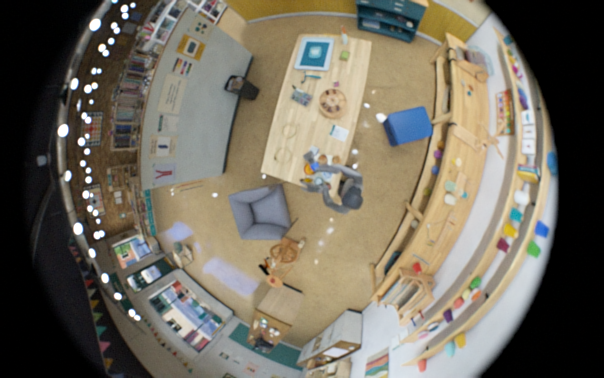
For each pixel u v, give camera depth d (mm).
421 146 1601
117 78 2553
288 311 2200
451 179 953
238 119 2579
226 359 2419
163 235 5051
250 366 2407
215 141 2373
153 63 1567
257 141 2516
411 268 1236
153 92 1063
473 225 764
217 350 2635
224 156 2724
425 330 628
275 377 2153
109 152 3694
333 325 2440
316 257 2512
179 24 773
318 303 2708
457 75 635
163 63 968
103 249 3310
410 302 1017
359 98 1122
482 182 730
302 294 2661
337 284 2461
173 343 2121
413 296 1025
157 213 4867
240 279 3437
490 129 556
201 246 3803
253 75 2309
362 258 2210
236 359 2534
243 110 2509
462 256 781
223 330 3482
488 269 358
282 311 2177
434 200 1066
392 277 1338
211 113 2049
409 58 1312
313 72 1209
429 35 883
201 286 4581
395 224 1933
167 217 4445
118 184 4584
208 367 1888
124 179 4902
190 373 1381
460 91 684
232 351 2789
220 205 3121
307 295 2762
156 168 1498
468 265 639
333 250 2375
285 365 2666
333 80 1164
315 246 2480
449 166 945
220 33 1350
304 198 2398
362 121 1873
